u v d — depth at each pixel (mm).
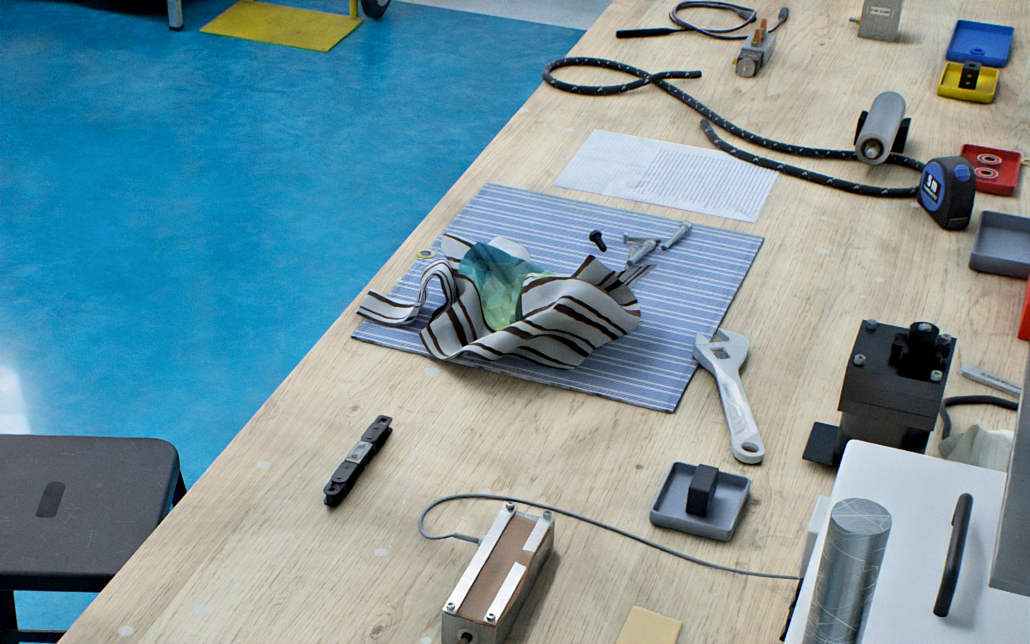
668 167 1806
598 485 1318
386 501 1295
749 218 1708
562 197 1734
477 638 1140
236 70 4248
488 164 1806
